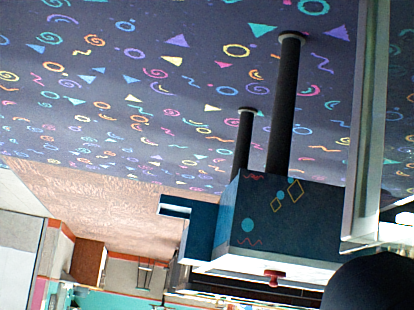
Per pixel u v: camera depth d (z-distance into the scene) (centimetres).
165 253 1089.6
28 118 352.2
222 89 258.2
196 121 307.1
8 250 830.1
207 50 222.2
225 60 228.4
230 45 214.9
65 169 483.5
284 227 171.4
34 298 814.8
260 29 199.2
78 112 324.4
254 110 274.2
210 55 226.1
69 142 393.2
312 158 338.6
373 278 7.5
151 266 1265.3
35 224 845.2
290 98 190.6
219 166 390.9
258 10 186.9
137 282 1220.1
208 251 204.2
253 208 171.7
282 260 168.8
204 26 203.7
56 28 223.0
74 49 240.3
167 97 279.1
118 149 390.1
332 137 296.6
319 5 177.4
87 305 1225.4
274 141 186.6
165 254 1110.7
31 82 287.9
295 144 318.0
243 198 172.1
